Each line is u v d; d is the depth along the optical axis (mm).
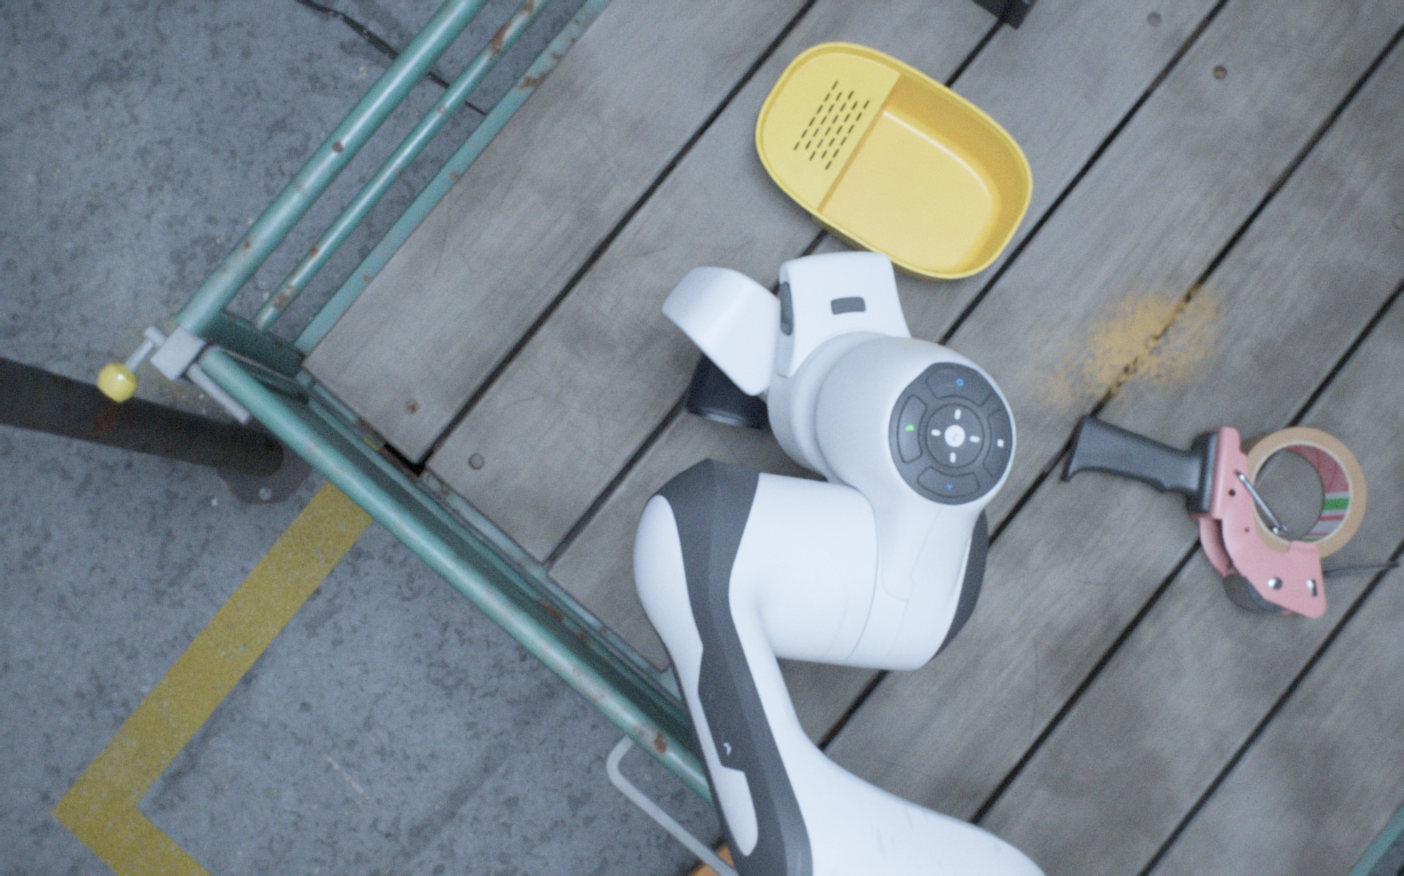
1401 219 1290
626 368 1283
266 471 1839
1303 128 1297
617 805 1848
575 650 1143
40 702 1856
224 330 1092
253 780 1849
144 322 1889
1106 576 1271
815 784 730
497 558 1251
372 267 1310
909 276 1288
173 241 1896
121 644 1861
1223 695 1263
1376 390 1281
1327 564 1271
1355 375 1282
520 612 1046
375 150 1904
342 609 1864
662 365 1283
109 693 1857
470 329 1284
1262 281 1289
